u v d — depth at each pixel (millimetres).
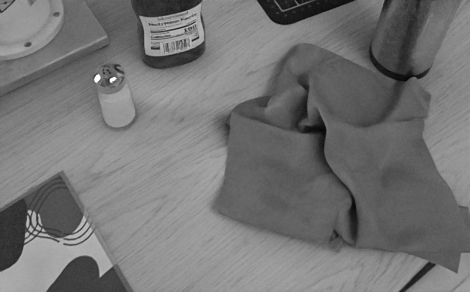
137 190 547
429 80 644
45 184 549
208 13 718
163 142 585
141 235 516
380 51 631
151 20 585
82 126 598
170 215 529
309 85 595
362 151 548
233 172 559
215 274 492
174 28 604
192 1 583
